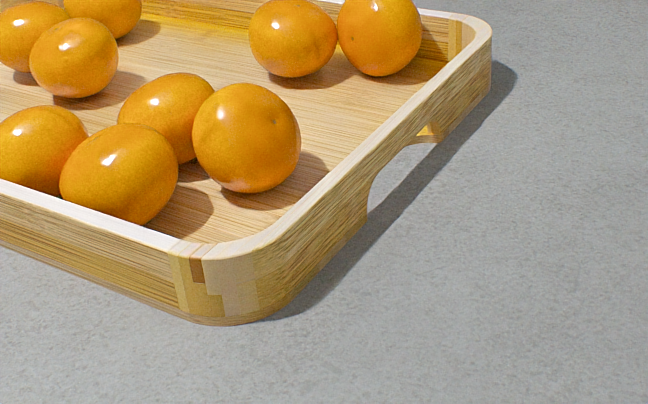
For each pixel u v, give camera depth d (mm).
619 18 682
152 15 772
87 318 419
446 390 357
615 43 641
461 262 430
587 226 447
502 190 483
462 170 506
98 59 596
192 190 503
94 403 369
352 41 593
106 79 611
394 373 368
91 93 615
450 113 539
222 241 455
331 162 516
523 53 641
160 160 447
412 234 455
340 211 439
